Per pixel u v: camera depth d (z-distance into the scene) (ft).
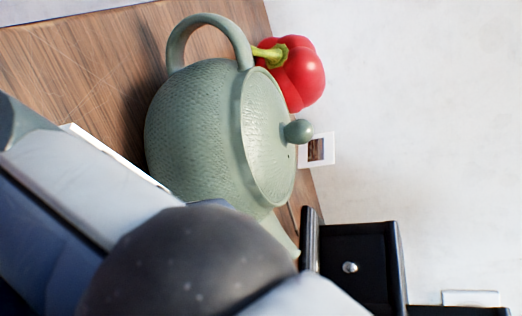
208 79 0.636
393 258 1.357
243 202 0.649
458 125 1.563
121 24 0.692
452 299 1.969
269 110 0.677
